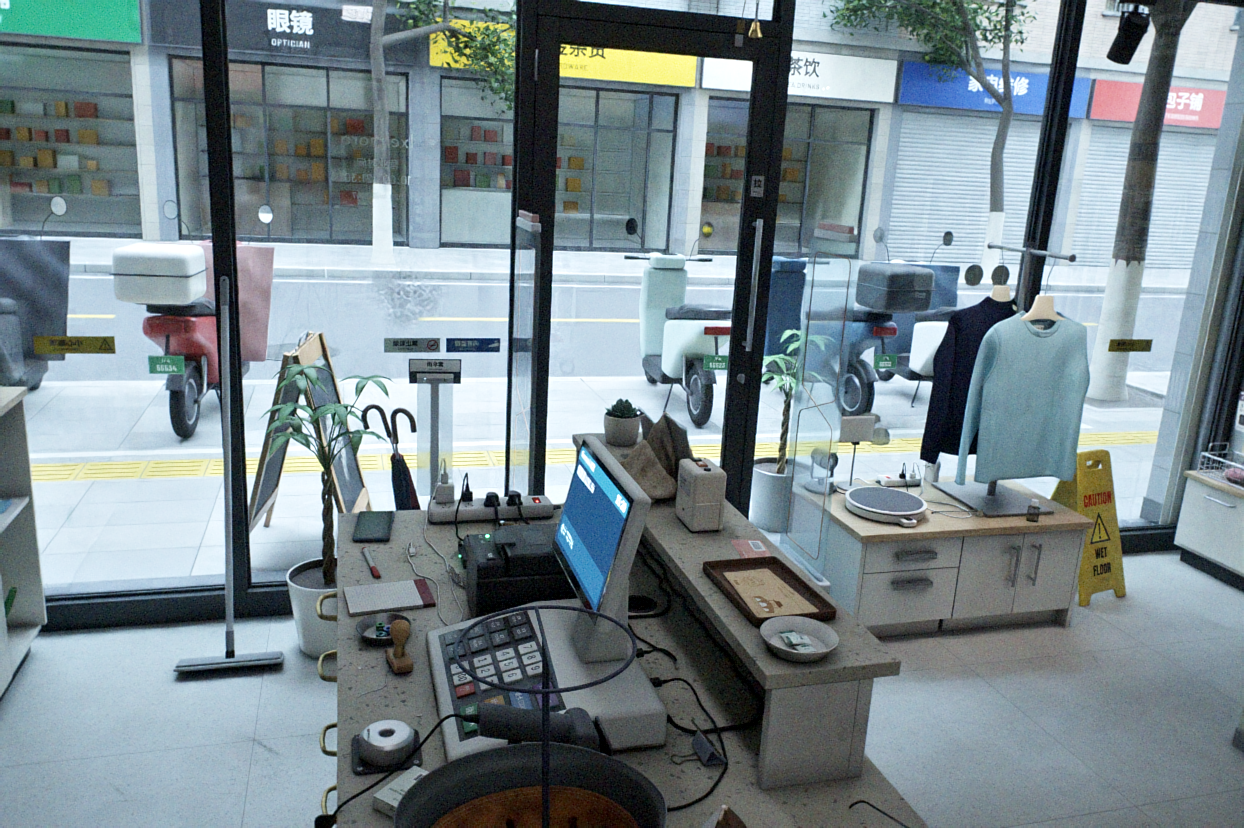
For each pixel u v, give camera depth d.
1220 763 2.972
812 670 1.246
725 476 1.668
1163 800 2.777
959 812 2.674
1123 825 2.658
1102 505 4.089
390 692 1.453
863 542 3.441
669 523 1.723
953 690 3.308
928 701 3.230
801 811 1.236
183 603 3.462
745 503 3.988
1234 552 4.243
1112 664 3.550
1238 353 4.511
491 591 1.629
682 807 1.226
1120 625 3.870
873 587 3.521
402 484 3.243
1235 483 4.329
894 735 3.023
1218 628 3.892
